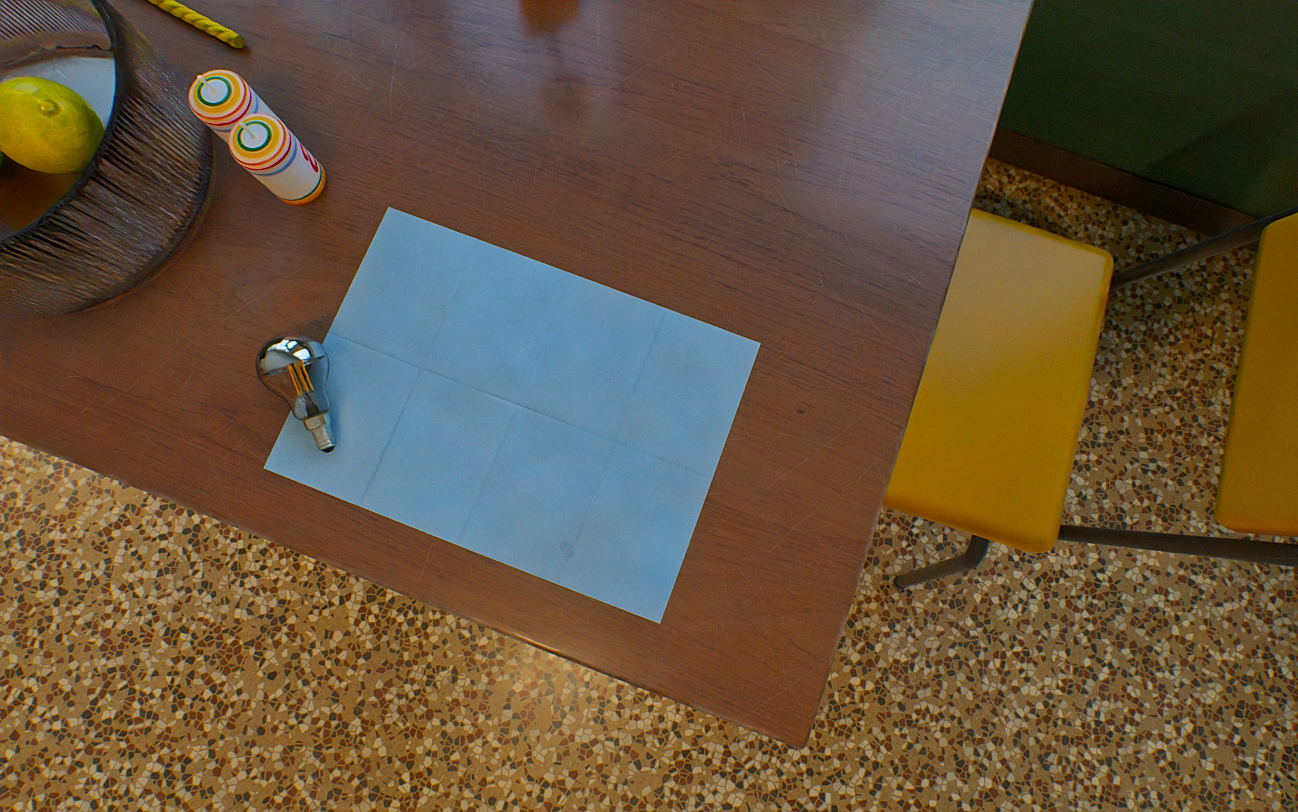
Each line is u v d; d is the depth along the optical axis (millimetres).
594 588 439
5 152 428
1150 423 1240
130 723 1104
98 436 448
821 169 496
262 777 1094
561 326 470
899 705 1141
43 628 1126
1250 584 1192
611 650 433
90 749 1095
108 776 1089
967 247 792
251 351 461
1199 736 1144
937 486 741
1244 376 577
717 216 488
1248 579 1194
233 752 1100
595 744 1117
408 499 446
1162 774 1132
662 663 432
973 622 1168
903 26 520
